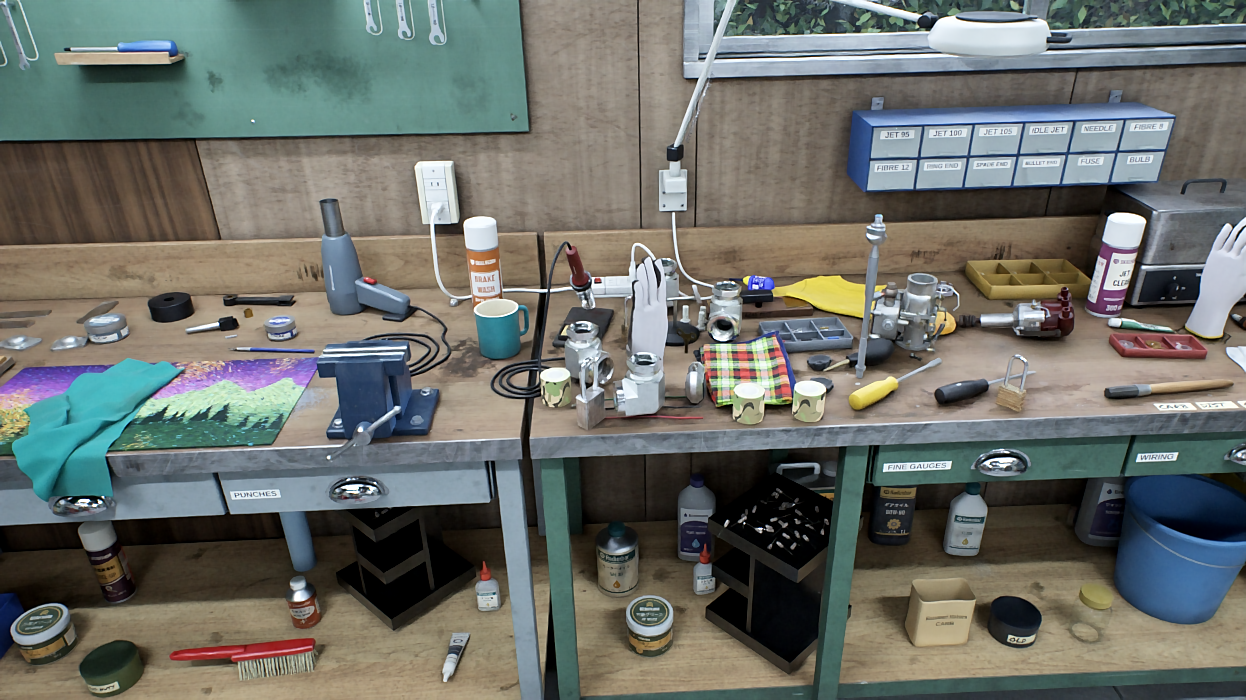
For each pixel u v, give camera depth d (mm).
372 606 1950
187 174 1805
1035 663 1840
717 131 1820
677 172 1794
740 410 1404
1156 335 1644
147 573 2122
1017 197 1927
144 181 1808
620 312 1806
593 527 2251
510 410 1461
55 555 2187
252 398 1500
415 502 1461
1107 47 1809
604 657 1864
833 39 1800
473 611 1990
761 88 1784
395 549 1938
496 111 1763
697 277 1953
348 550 2185
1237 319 1719
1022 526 2237
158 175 1803
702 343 1674
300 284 1910
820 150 1852
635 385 1387
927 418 1423
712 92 1782
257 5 1648
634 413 1406
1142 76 1817
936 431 1420
